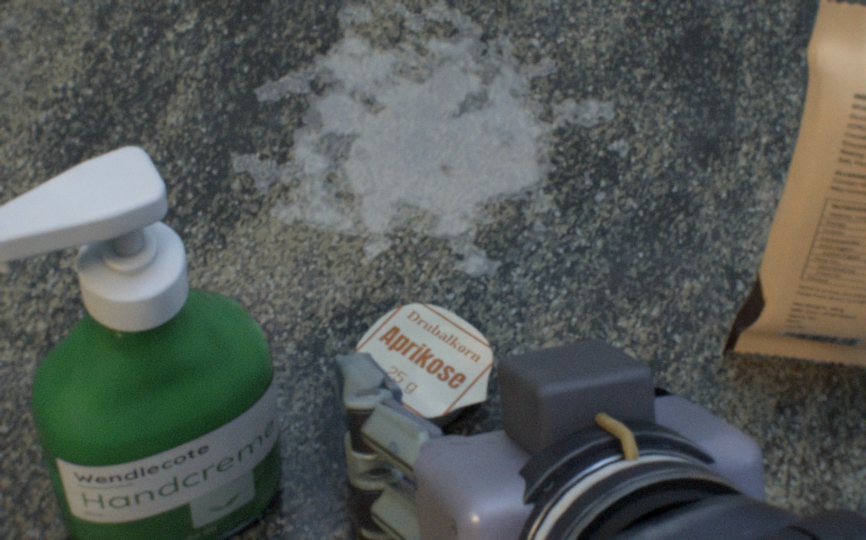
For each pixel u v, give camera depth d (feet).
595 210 2.124
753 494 1.343
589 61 2.303
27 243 1.375
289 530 1.807
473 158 2.175
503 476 1.321
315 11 2.350
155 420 1.570
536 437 1.338
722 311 2.025
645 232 2.103
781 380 1.960
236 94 2.237
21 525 1.795
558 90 2.263
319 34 2.319
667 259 2.076
